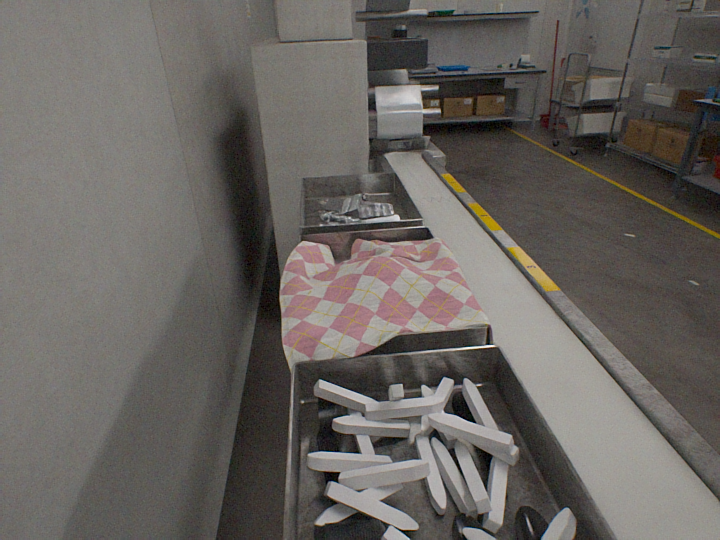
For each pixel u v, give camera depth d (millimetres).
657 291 2461
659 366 1939
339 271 821
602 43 5488
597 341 740
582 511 431
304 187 1345
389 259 730
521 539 445
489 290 913
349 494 453
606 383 672
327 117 1738
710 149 3926
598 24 5538
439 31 5965
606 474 539
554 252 2909
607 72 5470
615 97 4754
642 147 4440
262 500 1450
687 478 531
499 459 507
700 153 3933
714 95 3477
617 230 3173
